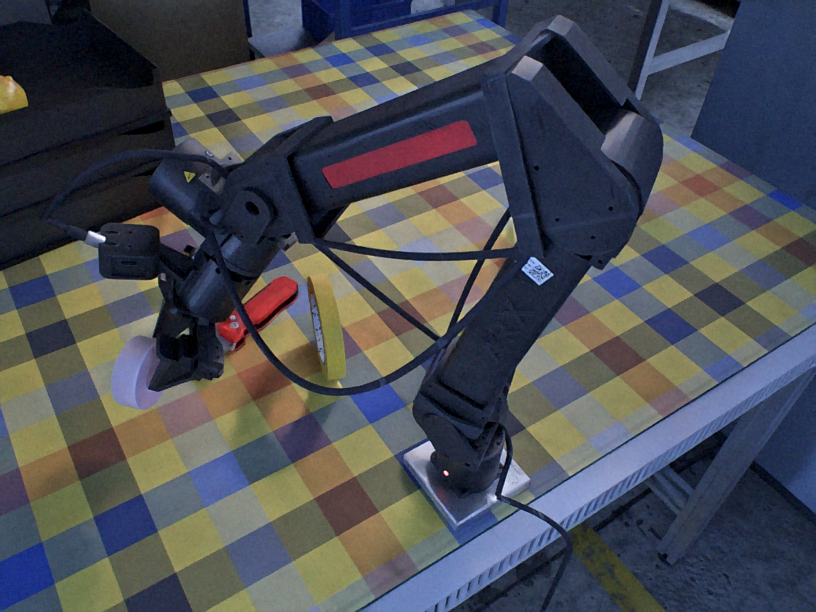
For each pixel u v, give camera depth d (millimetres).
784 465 1612
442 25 1463
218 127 1145
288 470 692
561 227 400
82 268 892
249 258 580
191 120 1158
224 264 540
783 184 1356
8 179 827
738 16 1308
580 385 782
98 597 597
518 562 677
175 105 1191
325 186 484
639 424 746
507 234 970
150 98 889
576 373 794
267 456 703
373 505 668
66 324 822
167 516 653
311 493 675
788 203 1046
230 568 619
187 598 599
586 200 381
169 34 2453
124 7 2387
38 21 3538
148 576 612
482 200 1025
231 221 538
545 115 359
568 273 440
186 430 721
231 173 513
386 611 600
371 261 920
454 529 649
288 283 854
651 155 399
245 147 1105
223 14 2528
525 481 675
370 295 874
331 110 1197
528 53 373
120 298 855
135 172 930
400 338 824
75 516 650
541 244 407
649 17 1096
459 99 395
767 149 1357
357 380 776
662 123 1203
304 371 783
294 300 855
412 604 605
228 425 728
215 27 2524
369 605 603
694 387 785
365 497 674
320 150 466
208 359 584
